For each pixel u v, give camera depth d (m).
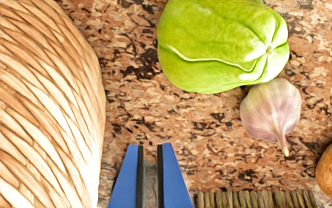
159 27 0.360
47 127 0.278
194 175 0.486
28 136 0.255
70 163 0.282
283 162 0.480
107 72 0.431
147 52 0.423
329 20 0.411
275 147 0.472
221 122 0.457
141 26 0.411
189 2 0.334
